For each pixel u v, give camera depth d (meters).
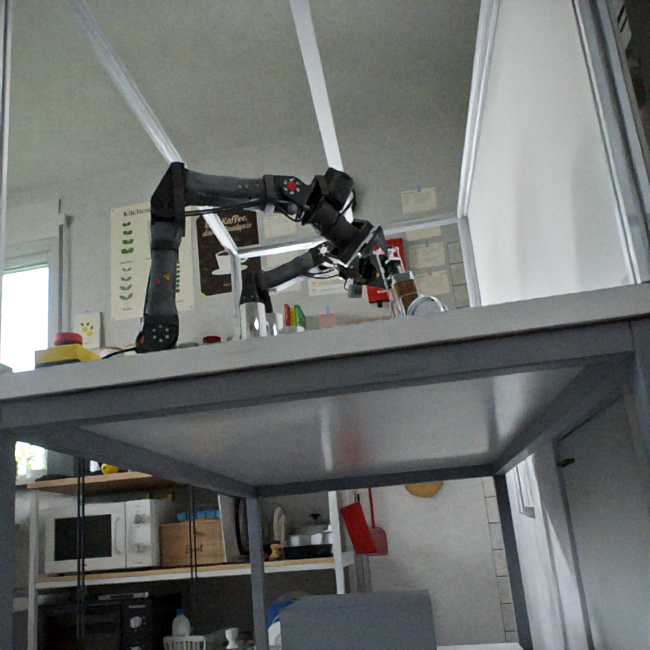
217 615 2.679
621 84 0.721
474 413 1.125
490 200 1.673
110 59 1.363
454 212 2.162
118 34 2.433
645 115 1.848
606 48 0.736
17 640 2.528
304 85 2.774
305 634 1.396
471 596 2.487
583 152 0.894
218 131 3.031
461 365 0.699
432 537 2.566
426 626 1.348
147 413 0.774
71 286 3.191
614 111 0.723
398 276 1.386
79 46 2.475
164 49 2.521
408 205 2.903
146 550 2.389
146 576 2.323
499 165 1.498
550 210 1.102
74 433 0.979
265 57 2.600
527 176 1.238
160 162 3.233
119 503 2.453
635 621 1.167
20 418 0.799
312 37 1.385
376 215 2.927
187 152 3.170
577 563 1.554
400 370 0.712
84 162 3.187
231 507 2.460
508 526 1.893
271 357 0.736
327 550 2.262
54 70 2.585
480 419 1.187
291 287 2.936
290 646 1.397
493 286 1.792
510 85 1.287
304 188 1.297
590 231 0.905
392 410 1.046
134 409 0.769
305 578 2.636
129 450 1.165
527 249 1.314
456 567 2.522
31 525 2.460
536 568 2.067
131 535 2.414
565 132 0.965
